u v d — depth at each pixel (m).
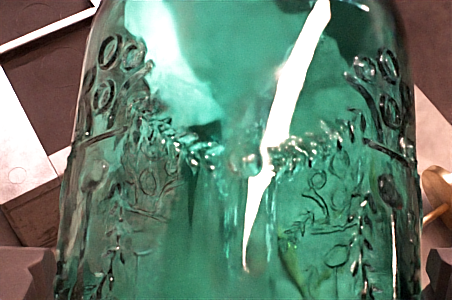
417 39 1.794
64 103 0.450
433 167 0.479
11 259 0.095
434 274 0.098
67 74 0.463
